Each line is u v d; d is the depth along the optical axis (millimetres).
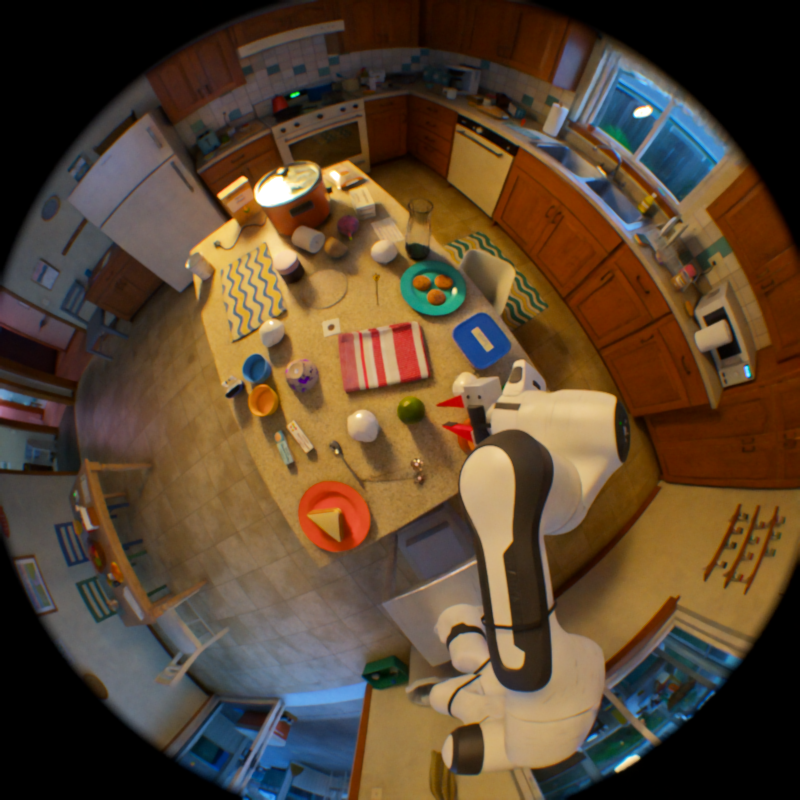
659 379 1117
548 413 268
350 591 1450
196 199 1075
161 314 1723
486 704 247
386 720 845
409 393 699
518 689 112
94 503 763
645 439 1589
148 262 1181
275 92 841
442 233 1800
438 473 672
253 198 719
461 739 122
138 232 896
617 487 1540
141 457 1541
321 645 1370
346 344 699
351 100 1004
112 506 1237
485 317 676
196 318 1706
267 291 738
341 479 668
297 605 1422
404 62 909
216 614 1368
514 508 183
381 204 794
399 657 1364
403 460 676
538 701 101
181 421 1591
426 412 692
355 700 1264
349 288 741
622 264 983
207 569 1433
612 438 200
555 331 1695
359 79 993
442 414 692
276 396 677
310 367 674
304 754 948
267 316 724
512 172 1192
